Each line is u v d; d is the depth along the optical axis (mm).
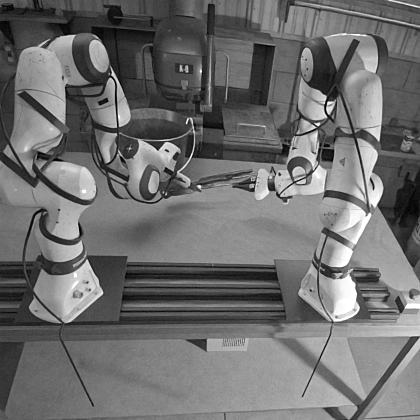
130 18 1858
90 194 846
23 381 1669
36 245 1253
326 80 798
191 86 1683
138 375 1782
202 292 1177
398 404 2185
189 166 1714
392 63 2531
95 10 2085
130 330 1107
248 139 1979
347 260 1113
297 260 1330
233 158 2056
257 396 1810
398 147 2648
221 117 2578
